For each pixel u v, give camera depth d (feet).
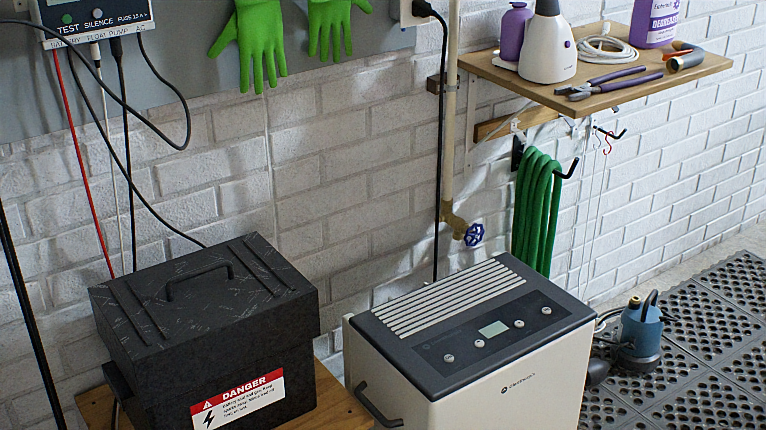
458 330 4.634
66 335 4.712
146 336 3.957
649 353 7.089
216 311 4.149
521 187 6.244
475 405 4.423
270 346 4.289
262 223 5.210
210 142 4.749
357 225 5.705
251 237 4.776
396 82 5.357
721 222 8.945
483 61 5.439
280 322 4.257
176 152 4.630
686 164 7.967
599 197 6.977
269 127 4.938
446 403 4.251
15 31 3.764
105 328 4.207
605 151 7.068
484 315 4.754
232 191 4.969
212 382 4.193
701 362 7.327
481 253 6.661
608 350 7.551
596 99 4.847
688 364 7.311
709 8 7.075
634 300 7.042
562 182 6.892
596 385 7.085
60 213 4.369
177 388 4.038
